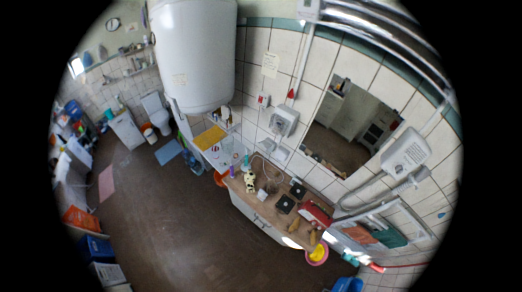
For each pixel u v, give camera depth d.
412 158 0.227
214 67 0.440
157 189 1.459
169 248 1.013
